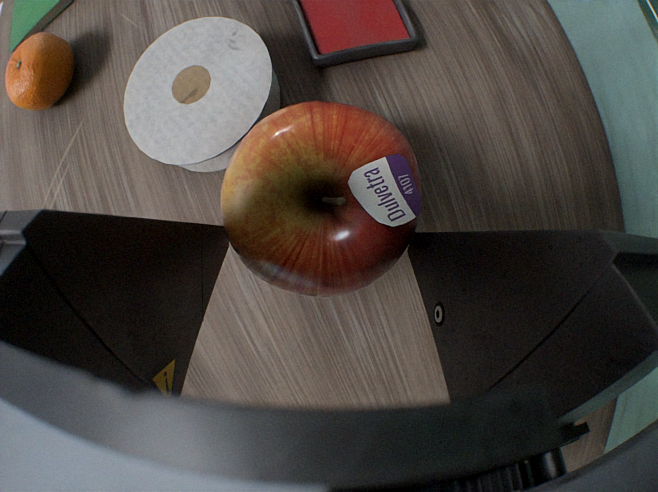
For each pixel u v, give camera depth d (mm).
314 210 100
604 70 132
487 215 164
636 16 77
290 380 175
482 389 58
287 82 150
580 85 151
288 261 92
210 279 100
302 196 96
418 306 170
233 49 117
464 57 149
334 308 169
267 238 90
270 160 85
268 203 89
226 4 140
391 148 87
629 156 144
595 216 166
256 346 171
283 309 168
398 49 143
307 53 148
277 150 85
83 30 135
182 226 75
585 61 145
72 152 149
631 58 102
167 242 67
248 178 86
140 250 54
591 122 156
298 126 85
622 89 124
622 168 156
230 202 91
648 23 72
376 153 86
